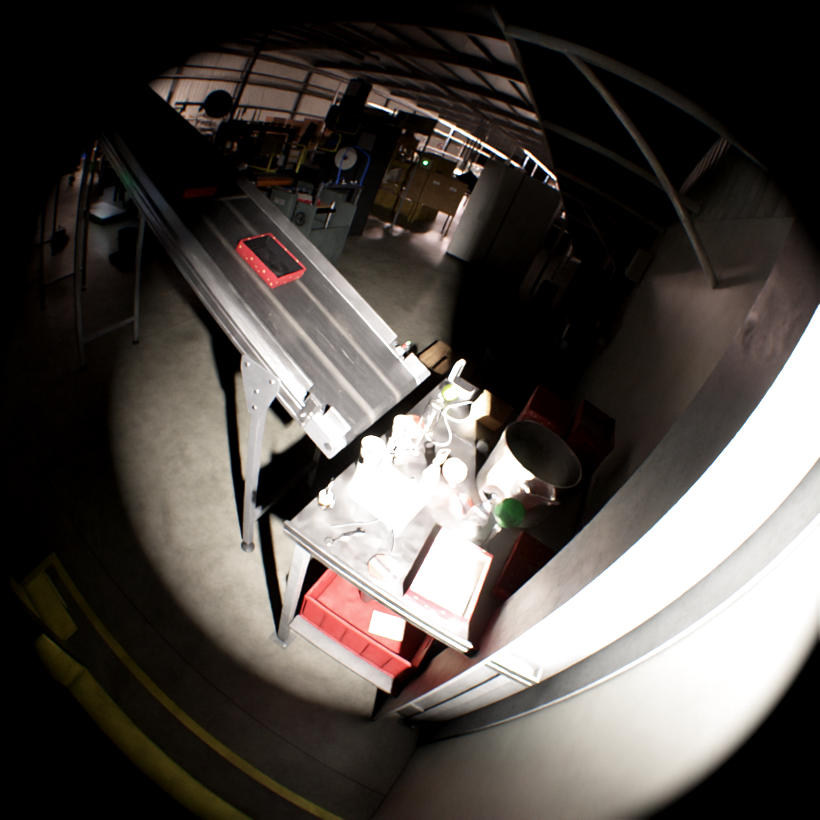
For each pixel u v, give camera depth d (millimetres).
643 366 2008
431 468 1360
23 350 2006
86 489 1669
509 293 6960
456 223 11117
